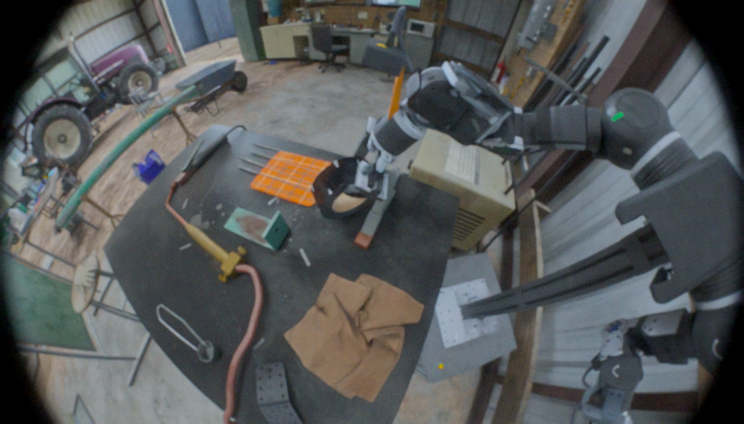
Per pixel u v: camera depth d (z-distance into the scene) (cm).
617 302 36.2
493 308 46.6
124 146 70.2
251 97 237.0
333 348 27.2
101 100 160.5
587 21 49.6
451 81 15.4
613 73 32.7
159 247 33.6
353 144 179.9
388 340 30.2
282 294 32.8
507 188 74.3
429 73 17.7
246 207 41.5
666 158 7.0
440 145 89.7
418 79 18.1
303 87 252.5
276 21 274.4
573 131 18.4
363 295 32.2
